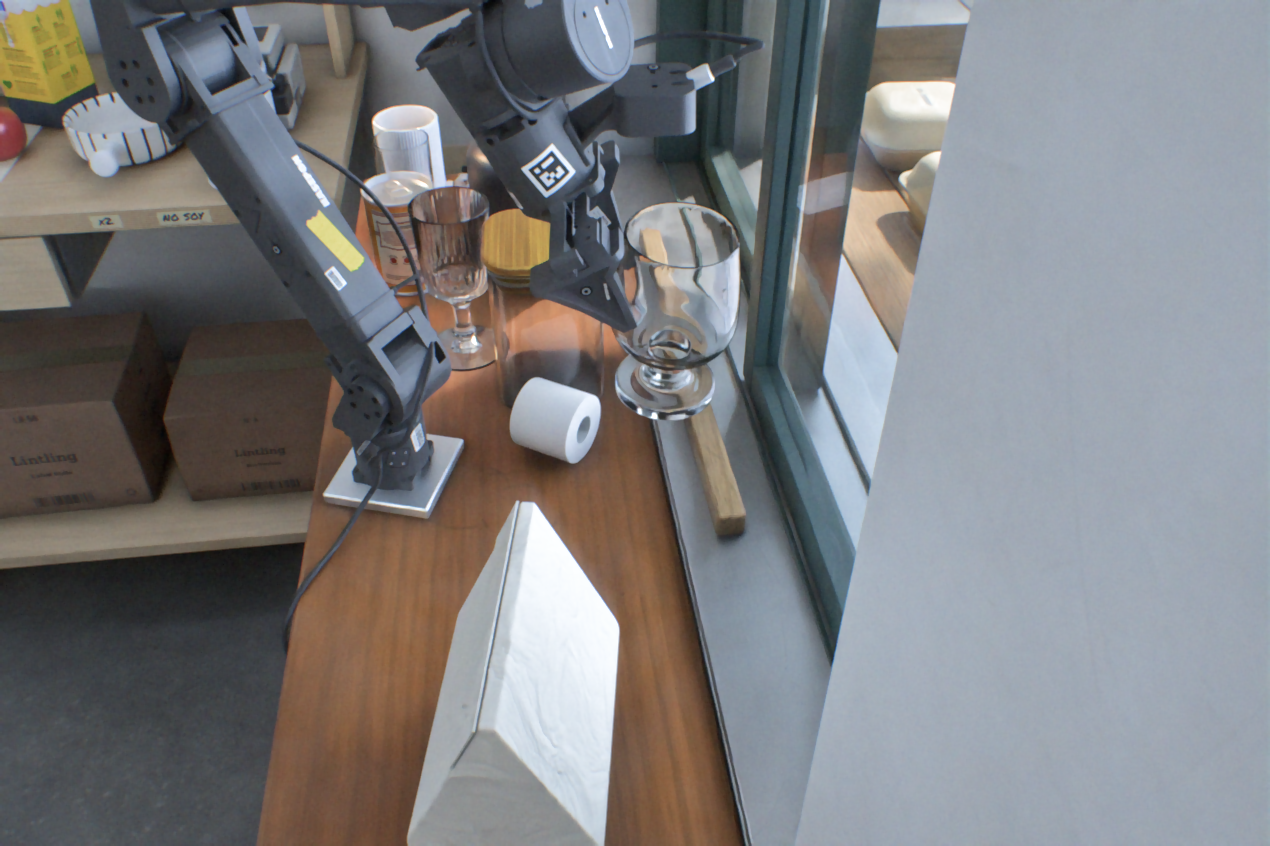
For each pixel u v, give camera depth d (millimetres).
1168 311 177
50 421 1707
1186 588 178
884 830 356
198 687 1842
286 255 738
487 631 520
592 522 839
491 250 865
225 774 1710
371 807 646
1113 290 192
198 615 1968
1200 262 167
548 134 594
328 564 803
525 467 890
